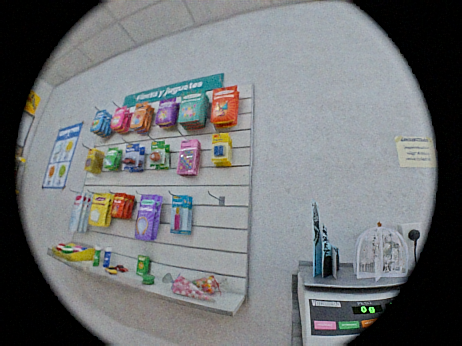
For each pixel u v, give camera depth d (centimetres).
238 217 80.0
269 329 64.6
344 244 65.9
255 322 67.0
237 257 75.2
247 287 70.8
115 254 94.4
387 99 75.6
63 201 125.1
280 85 95.4
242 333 66.9
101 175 115.6
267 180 82.7
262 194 81.5
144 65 141.0
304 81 91.7
